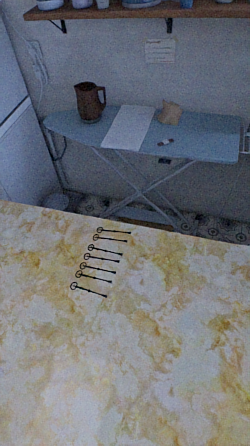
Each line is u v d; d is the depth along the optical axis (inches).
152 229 40.34
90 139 52.28
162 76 52.68
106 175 81.20
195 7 36.54
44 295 35.91
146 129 52.14
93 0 43.72
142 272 36.37
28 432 27.08
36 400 28.73
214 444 24.96
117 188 84.42
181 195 77.87
